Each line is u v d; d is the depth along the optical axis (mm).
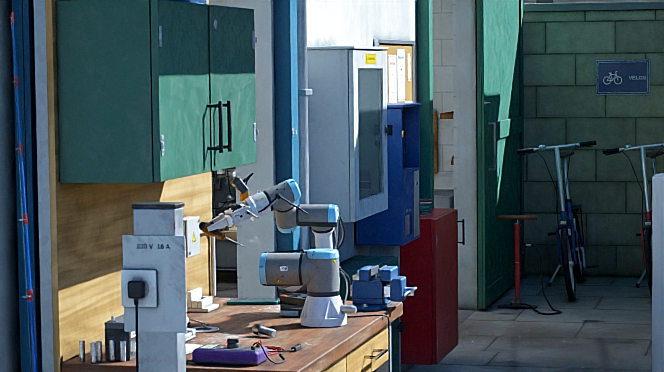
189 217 5024
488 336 10135
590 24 12756
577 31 12783
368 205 7149
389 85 8512
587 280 12672
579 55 12792
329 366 4427
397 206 7701
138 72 4081
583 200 12860
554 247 12939
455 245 8886
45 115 4148
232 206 4801
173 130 4175
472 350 9648
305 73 6709
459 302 11262
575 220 12373
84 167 4132
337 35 7535
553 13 12818
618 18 12702
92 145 4123
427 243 8364
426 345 8400
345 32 7677
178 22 4206
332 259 4697
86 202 4320
